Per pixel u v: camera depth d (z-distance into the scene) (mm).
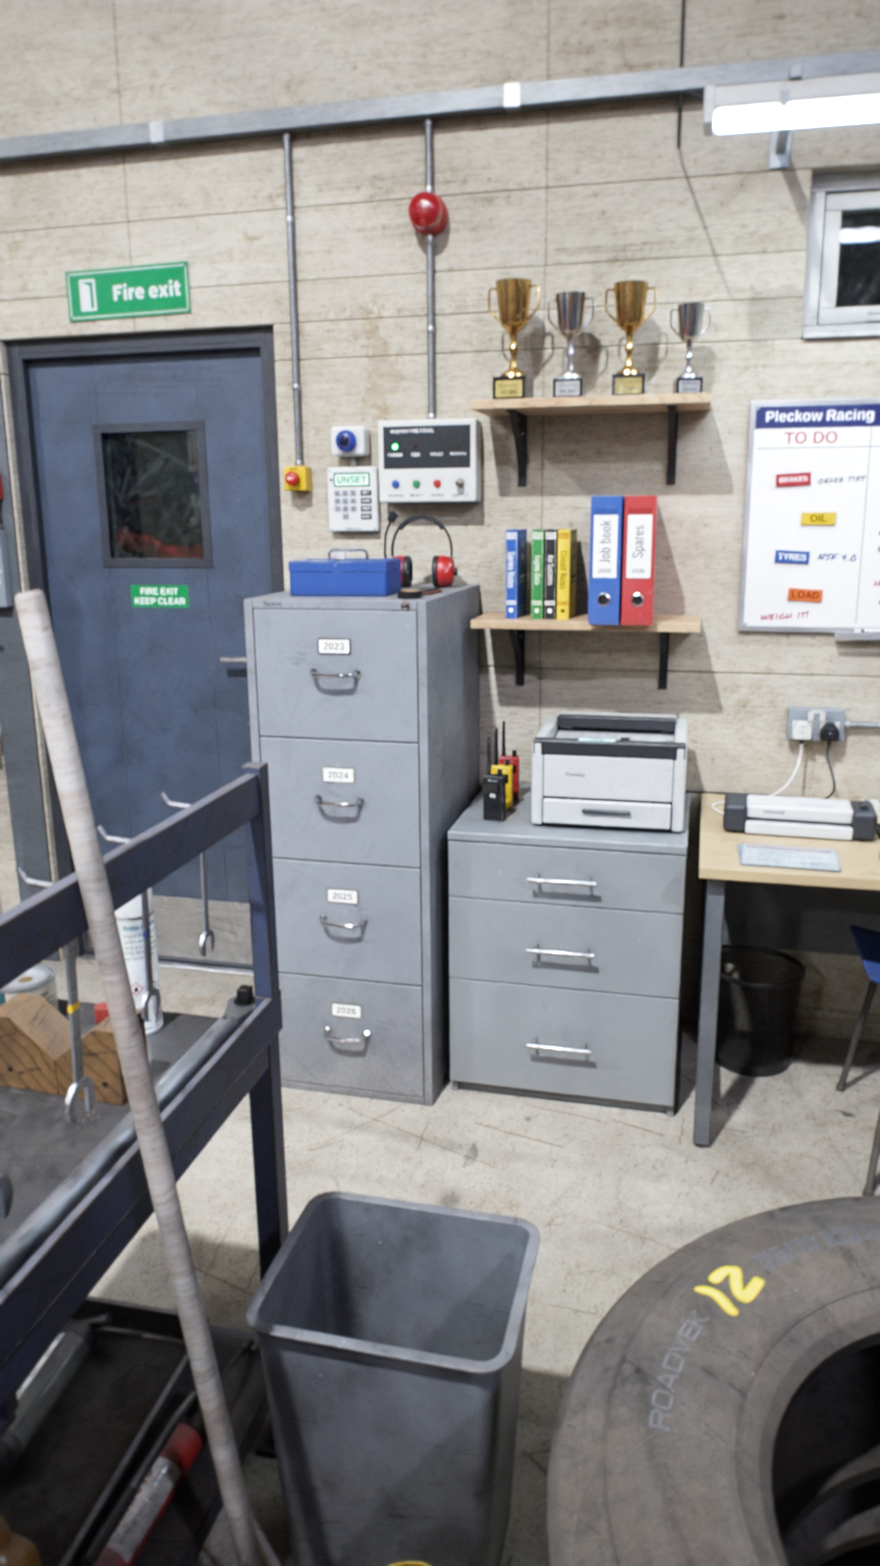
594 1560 926
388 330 2924
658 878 2550
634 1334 1176
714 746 2986
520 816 2774
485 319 2857
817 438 2718
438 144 2781
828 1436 1363
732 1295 1231
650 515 2595
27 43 2970
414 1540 1408
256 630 2568
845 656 2845
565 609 2802
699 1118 2554
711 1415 1073
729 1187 2424
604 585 2662
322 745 2599
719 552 2858
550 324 2821
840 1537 1299
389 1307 1629
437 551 3039
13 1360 1006
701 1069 2522
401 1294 1619
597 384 2829
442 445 2887
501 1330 1590
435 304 2878
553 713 3073
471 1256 1578
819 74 2495
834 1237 1326
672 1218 2320
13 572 3364
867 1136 2616
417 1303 1616
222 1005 3349
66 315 3132
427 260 2833
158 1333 1765
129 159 2981
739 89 2162
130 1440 1564
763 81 2526
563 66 2667
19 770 3535
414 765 2554
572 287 2786
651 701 2998
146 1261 2197
